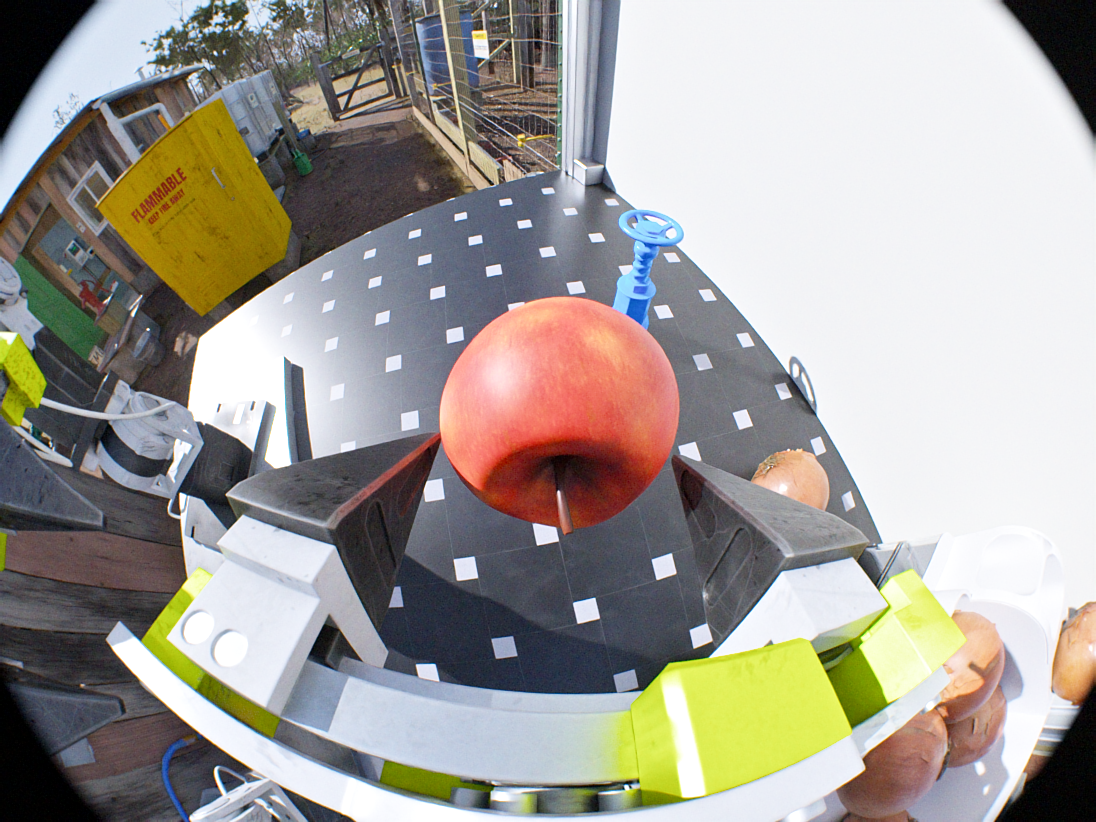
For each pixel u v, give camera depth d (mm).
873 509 245
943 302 122
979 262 80
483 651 223
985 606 57
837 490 265
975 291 91
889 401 202
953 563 105
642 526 264
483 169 1722
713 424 300
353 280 393
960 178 65
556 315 78
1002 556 67
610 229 419
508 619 234
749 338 343
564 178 485
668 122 288
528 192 465
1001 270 64
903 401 187
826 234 202
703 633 223
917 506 186
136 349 1316
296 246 1764
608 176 456
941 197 87
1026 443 67
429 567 251
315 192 2265
